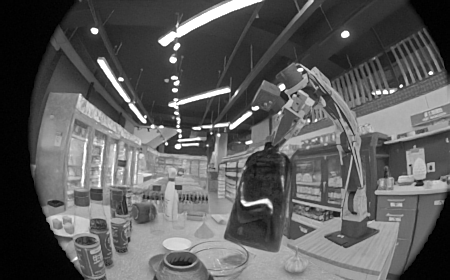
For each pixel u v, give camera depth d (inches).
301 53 86.08
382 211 36.30
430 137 32.45
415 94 39.59
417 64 53.08
